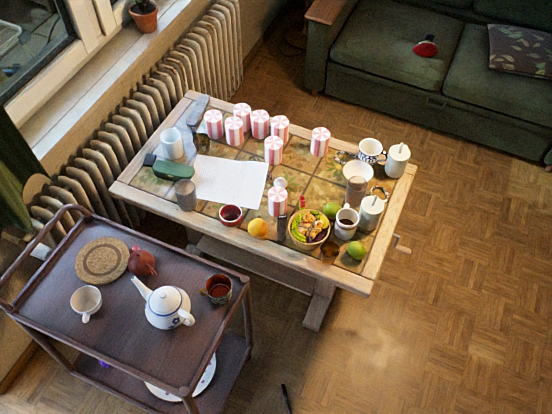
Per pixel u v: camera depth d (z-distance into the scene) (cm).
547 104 260.6
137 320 158.6
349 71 289.7
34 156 151.4
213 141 209.2
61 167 197.6
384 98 296.5
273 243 182.2
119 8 209.1
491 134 285.2
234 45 274.2
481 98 266.3
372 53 279.6
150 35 217.1
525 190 284.1
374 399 216.2
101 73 202.4
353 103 319.2
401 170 196.6
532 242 264.5
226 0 259.6
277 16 358.2
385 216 190.7
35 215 182.7
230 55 273.9
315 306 233.0
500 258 258.3
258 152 206.7
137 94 215.1
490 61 268.5
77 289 163.9
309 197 194.6
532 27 294.9
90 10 196.9
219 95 279.0
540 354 230.0
